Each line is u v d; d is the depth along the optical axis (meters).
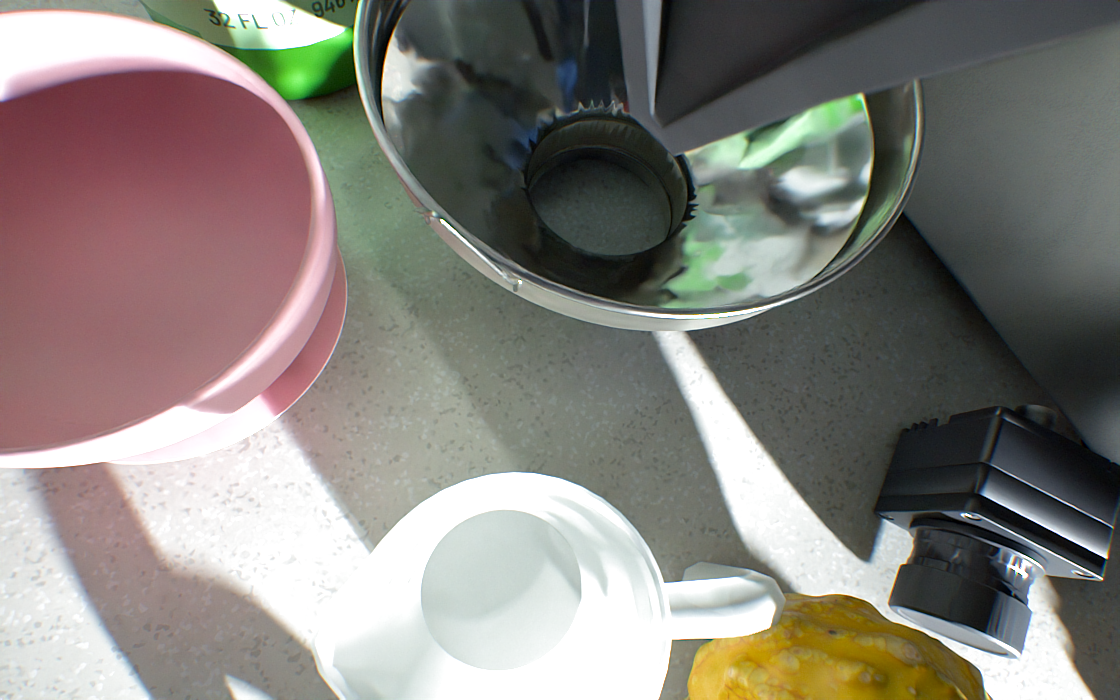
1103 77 0.151
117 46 0.158
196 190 0.187
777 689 0.135
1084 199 0.169
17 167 0.172
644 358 0.207
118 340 0.175
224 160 0.184
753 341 0.215
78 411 0.162
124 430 0.125
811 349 0.218
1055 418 0.183
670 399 0.205
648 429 0.201
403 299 0.200
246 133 0.177
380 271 0.201
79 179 0.180
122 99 0.173
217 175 0.186
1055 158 0.170
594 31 0.187
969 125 0.185
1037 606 0.205
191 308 0.180
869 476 0.208
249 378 0.139
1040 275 0.190
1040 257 0.187
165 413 0.128
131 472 0.174
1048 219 0.180
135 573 0.168
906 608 0.173
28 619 0.161
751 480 0.201
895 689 0.128
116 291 0.178
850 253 0.138
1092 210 0.168
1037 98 0.166
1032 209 0.182
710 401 0.207
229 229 0.187
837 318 0.223
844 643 0.138
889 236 0.236
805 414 0.211
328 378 0.189
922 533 0.184
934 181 0.205
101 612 0.164
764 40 0.062
